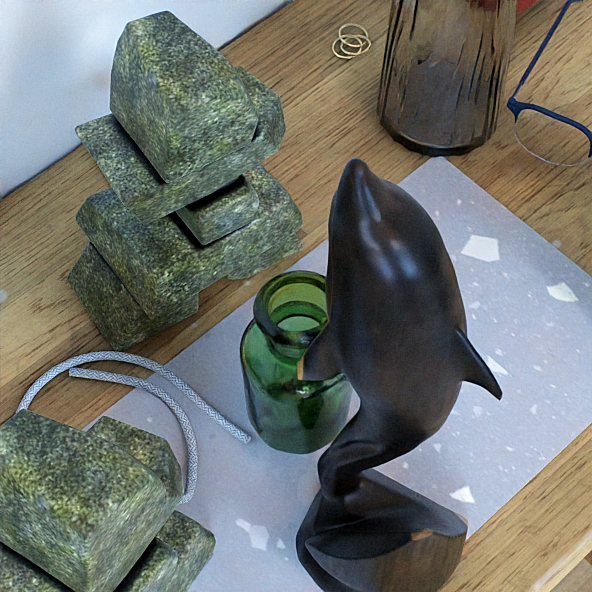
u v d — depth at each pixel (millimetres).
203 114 694
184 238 785
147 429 798
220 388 812
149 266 775
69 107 880
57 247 863
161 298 783
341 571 714
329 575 739
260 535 765
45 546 591
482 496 779
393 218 533
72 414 803
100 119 751
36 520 580
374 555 687
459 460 790
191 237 785
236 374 817
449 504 776
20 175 890
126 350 826
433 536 675
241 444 793
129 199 720
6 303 842
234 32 959
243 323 835
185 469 785
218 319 838
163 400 804
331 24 963
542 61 948
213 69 697
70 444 585
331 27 961
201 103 687
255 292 848
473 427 801
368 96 929
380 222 531
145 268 779
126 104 724
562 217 880
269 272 856
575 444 797
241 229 790
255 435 797
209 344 827
